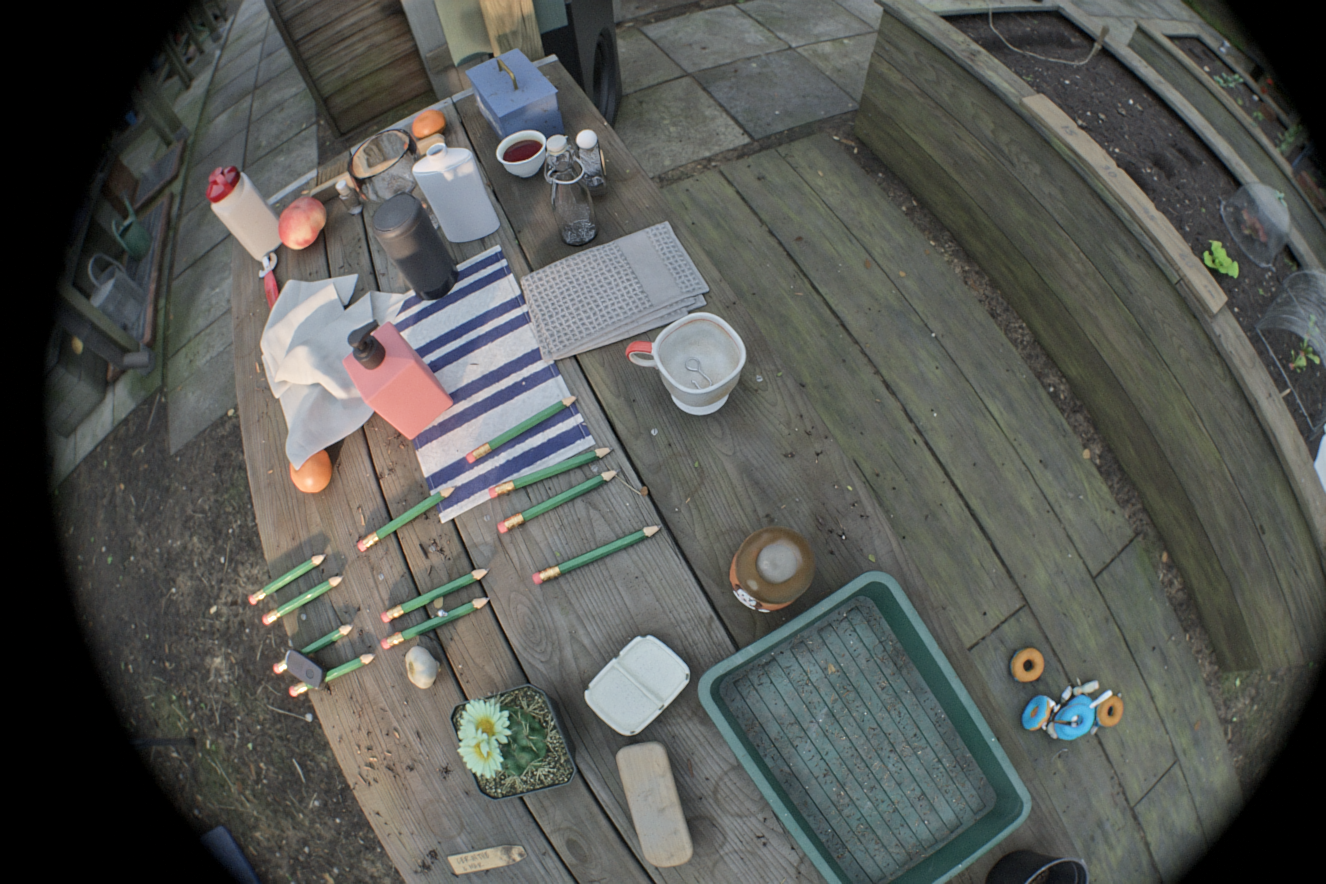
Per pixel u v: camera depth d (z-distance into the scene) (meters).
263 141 2.136
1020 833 0.515
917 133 1.703
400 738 0.562
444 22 0.898
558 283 0.778
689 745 0.576
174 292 1.791
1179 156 1.333
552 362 0.744
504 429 0.710
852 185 1.906
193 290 1.787
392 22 1.740
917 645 0.584
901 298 1.730
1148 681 1.271
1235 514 1.108
